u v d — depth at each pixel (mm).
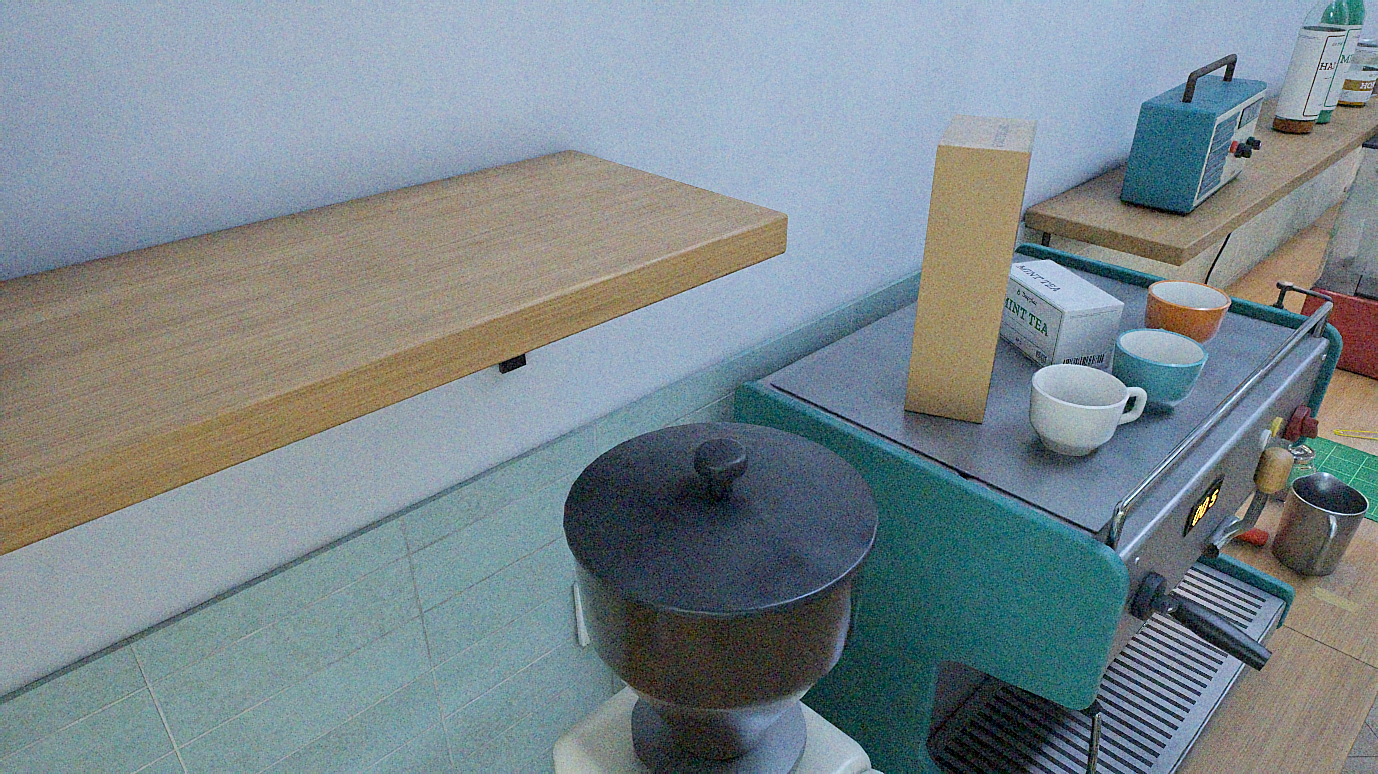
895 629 889
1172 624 1143
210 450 375
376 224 572
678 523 518
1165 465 736
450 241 545
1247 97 1343
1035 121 833
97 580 593
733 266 568
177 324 445
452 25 629
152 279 495
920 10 1001
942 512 793
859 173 1029
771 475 559
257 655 688
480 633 849
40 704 587
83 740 616
